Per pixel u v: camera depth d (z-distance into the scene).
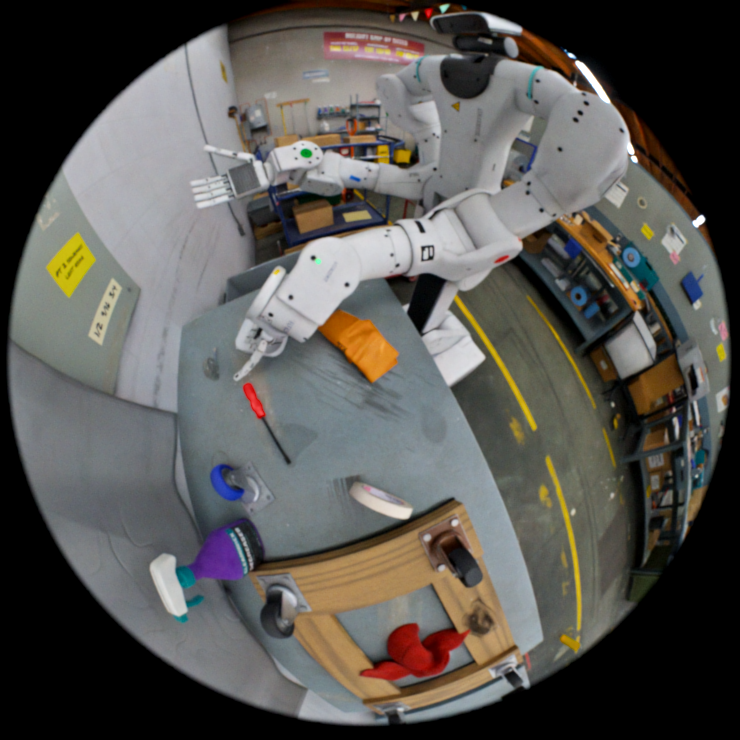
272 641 0.153
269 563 0.269
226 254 1.099
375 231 0.260
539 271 1.638
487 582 0.231
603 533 0.656
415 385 0.459
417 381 0.463
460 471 0.375
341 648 0.155
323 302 0.254
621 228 0.771
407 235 0.262
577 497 0.912
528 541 0.835
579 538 0.728
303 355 0.488
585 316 1.413
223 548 0.198
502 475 1.080
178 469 0.330
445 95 0.159
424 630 0.195
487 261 0.279
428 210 0.439
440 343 0.885
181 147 0.412
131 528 0.098
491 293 1.756
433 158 0.360
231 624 0.116
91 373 0.150
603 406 1.232
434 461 0.387
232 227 1.302
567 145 0.081
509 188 0.211
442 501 0.349
